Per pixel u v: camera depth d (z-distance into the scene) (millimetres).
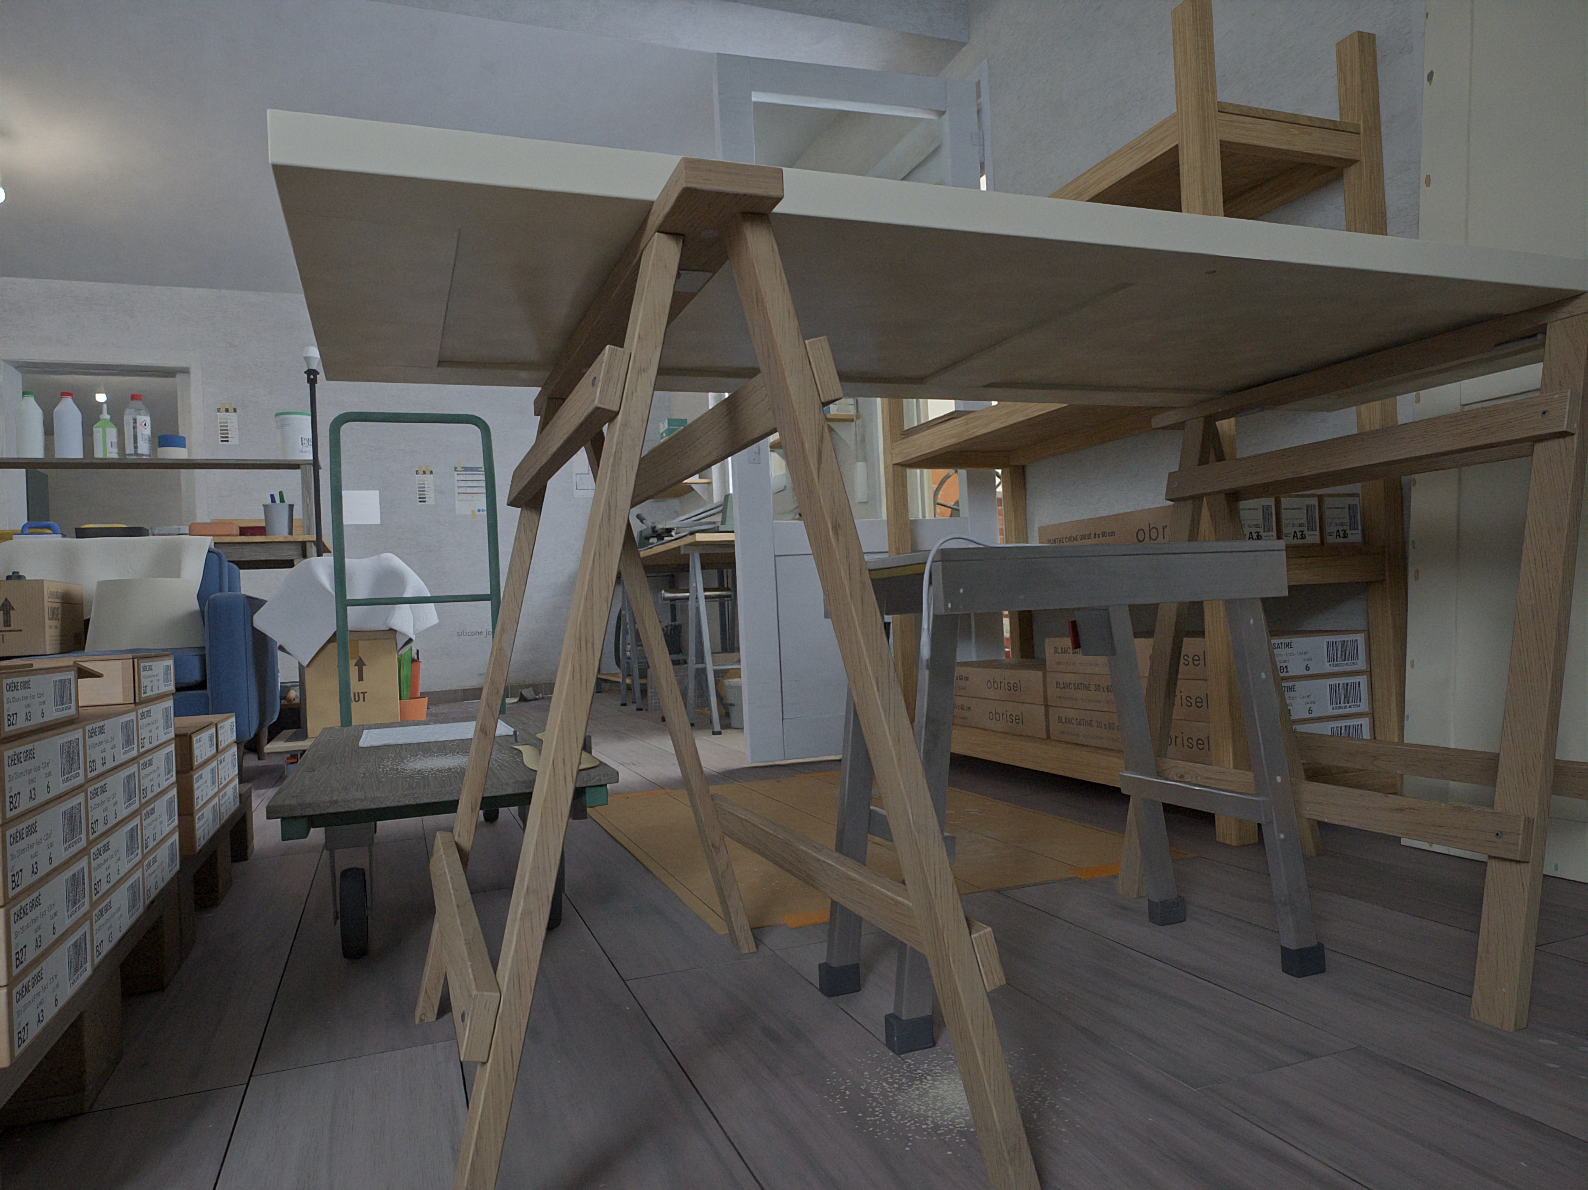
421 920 1610
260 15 3437
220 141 4287
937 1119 904
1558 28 1630
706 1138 891
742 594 3041
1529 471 1619
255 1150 909
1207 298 1078
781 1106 942
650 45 3731
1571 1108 870
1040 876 1677
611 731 4289
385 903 1723
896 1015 1053
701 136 4454
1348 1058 982
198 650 3284
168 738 1350
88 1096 999
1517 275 1055
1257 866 1685
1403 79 1953
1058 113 2934
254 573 6101
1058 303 1069
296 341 6218
